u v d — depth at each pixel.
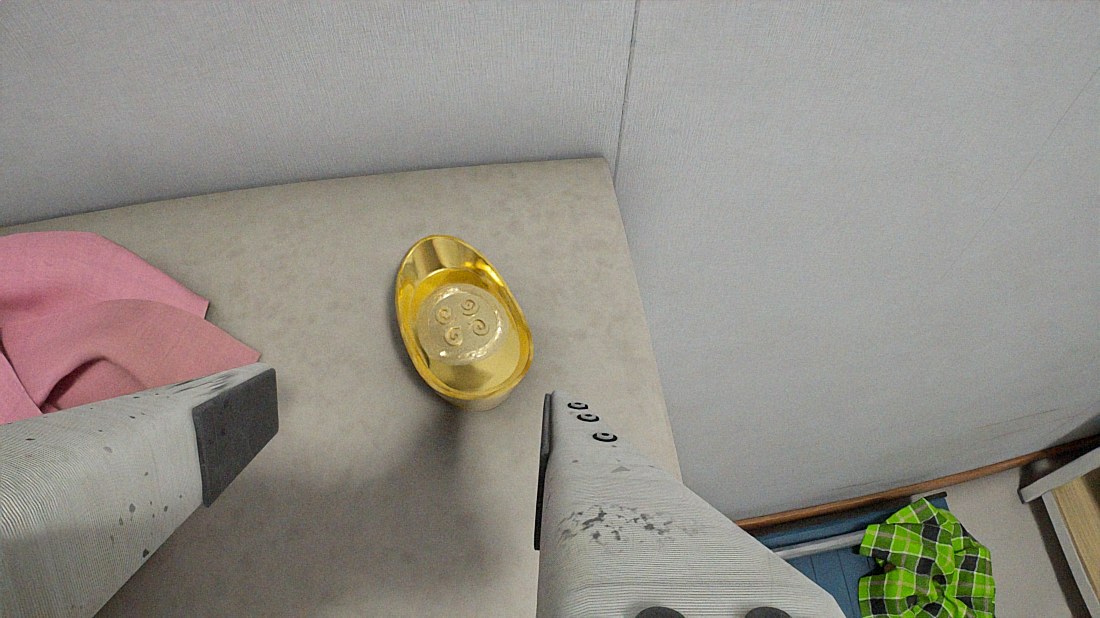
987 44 0.224
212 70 0.201
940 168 0.292
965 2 0.206
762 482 0.783
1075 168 0.299
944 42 0.223
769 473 0.749
